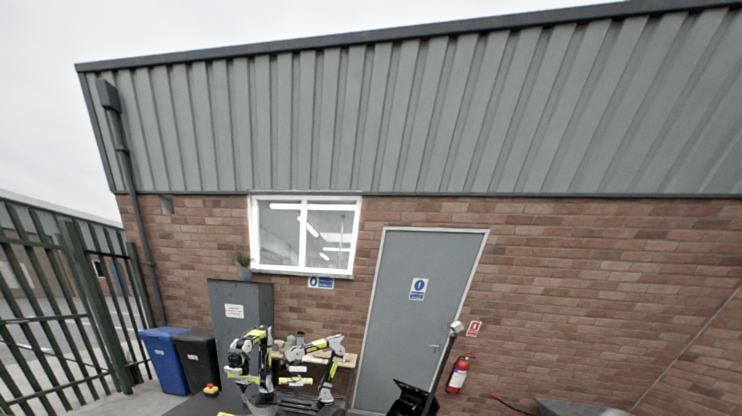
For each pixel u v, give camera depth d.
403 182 2.030
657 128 1.610
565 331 2.275
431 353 2.668
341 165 2.070
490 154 1.840
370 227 2.241
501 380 2.616
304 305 2.723
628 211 1.824
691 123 1.571
